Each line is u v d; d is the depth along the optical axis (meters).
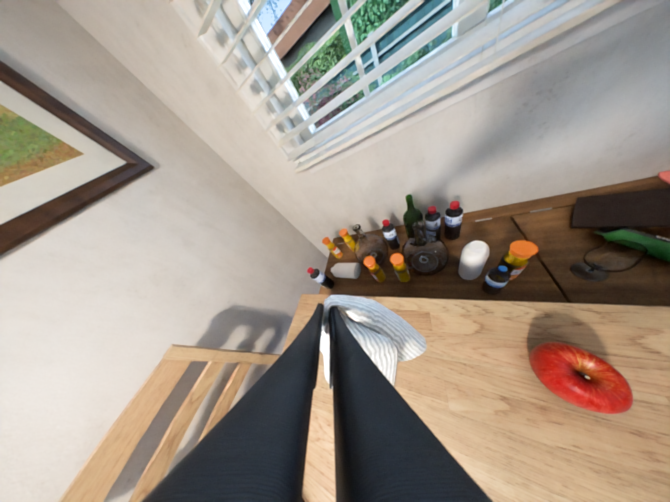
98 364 0.416
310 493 0.279
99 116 0.474
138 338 0.478
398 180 0.696
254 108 0.497
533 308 0.280
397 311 0.389
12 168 0.356
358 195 0.806
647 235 0.414
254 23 0.447
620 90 0.386
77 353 0.394
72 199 0.408
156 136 0.577
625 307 0.235
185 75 0.524
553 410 0.215
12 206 0.351
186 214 0.620
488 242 0.640
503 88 0.419
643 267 0.417
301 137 0.660
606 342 0.225
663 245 0.393
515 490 0.196
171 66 0.511
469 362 0.279
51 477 0.349
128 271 0.480
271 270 0.925
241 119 0.606
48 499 0.343
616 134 0.451
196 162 0.674
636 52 0.341
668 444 0.171
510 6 0.346
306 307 0.538
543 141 0.494
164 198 0.572
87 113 0.457
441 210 0.788
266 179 0.830
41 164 0.385
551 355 0.207
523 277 0.524
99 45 0.493
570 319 0.253
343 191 0.802
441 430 0.251
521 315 0.282
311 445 0.317
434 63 0.357
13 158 0.359
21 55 0.387
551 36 0.285
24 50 0.391
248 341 0.755
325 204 0.903
